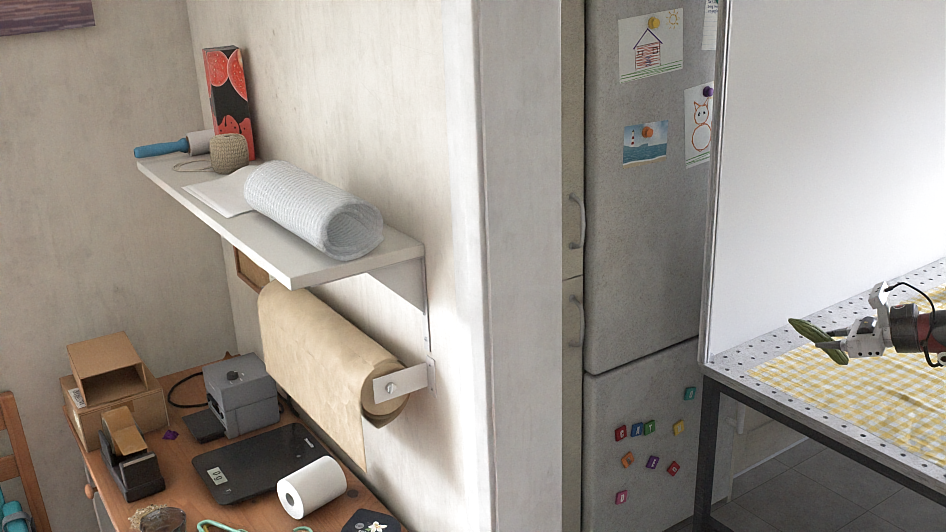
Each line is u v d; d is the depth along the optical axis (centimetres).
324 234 139.4
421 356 144.1
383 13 127.7
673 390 252.3
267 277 199.8
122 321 219.7
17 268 202.0
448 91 114.6
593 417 236.9
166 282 223.2
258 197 155.8
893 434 196.3
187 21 207.4
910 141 260.3
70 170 202.4
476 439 131.3
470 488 136.8
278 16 160.9
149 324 223.9
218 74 175.9
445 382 139.1
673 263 236.3
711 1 215.9
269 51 168.7
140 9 200.7
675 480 265.9
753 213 227.3
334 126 151.5
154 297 222.6
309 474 165.5
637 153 216.8
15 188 196.9
